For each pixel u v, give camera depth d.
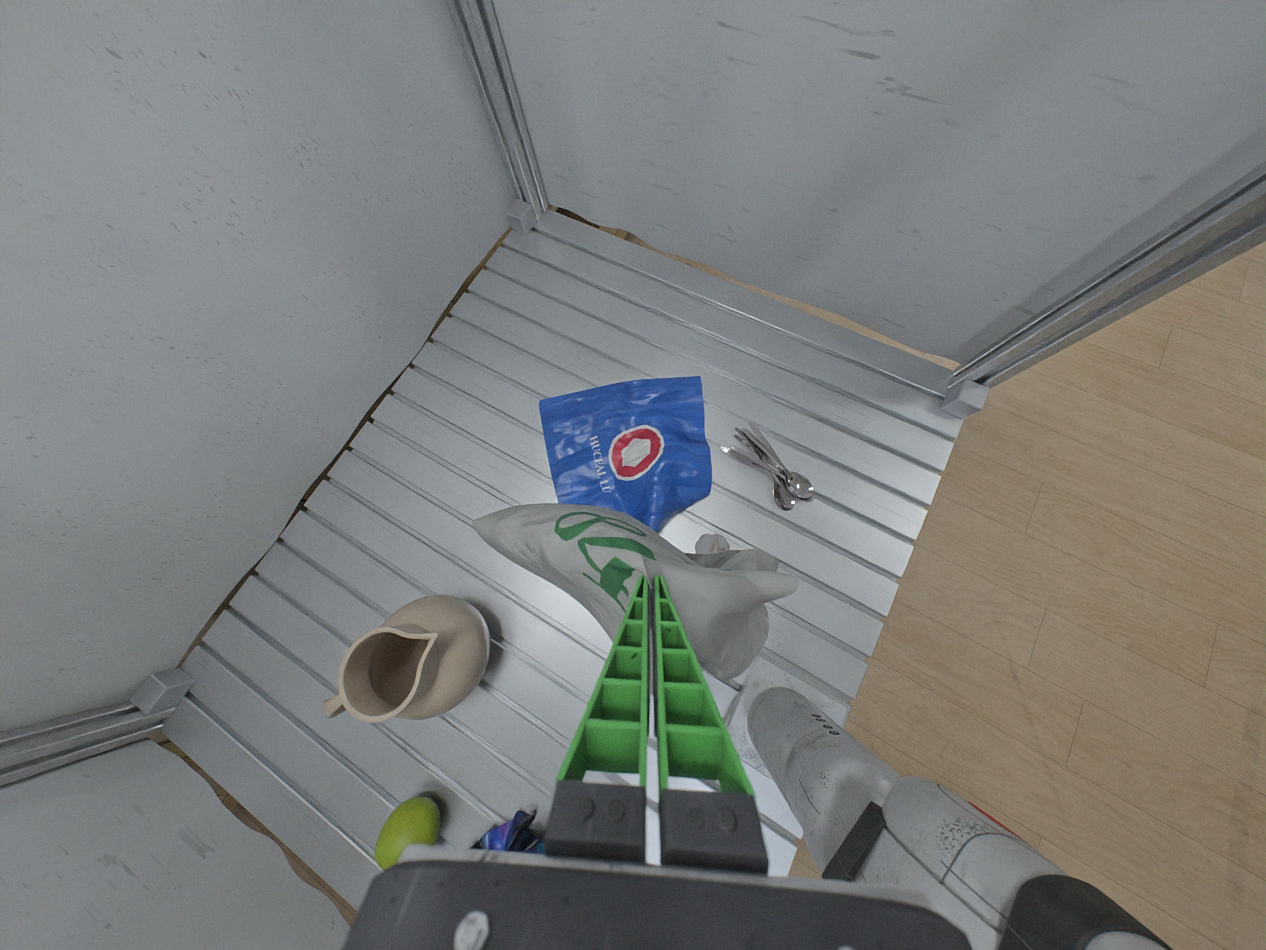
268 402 0.522
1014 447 1.269
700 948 0.067
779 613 0.540
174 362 0.420
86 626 0.465
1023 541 1.193
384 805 0.513
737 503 0.583
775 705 0.449
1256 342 1.303
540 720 0.526
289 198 0.437
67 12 0.281
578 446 0.622
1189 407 1.263
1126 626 1.115
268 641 0.583
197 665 0.578
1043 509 1.213
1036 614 1.139
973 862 0.195
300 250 0.468
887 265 0.540
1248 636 1.089
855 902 0.074
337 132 0.453
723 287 0.685
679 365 0.651
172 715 0.562
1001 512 1.220
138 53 0.313
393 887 0.076
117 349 0.379
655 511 0.532
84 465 0.397
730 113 0.472
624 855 0.086
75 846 0.414
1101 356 1.329
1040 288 0.469
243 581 0.776
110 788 0.474
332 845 0.505
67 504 0.397
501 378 0.683
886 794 0.298
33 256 0.318
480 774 0.514
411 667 0.527
